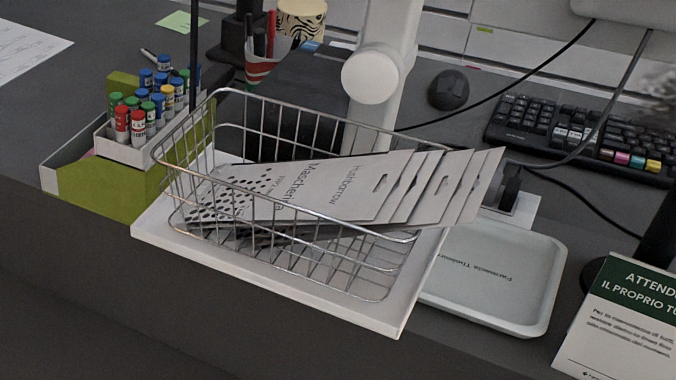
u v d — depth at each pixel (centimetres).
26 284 116.7
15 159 106.6
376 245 69.5
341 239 70.9
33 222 106.8
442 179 62.3
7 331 109.1
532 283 83.3
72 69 127.1
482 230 90.3
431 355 79.9
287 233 66.0
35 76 125.5
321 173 69.5
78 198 96.8
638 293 67.6
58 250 107.4
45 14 144.7
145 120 85.8
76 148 103.6
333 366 89.6
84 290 109.8
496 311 80.2
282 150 92.0
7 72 126.3
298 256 68.9
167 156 90.9
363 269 67.6
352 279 66.4
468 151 63.9
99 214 97.2
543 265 85.4
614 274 68.3
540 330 76.5
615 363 71.1
